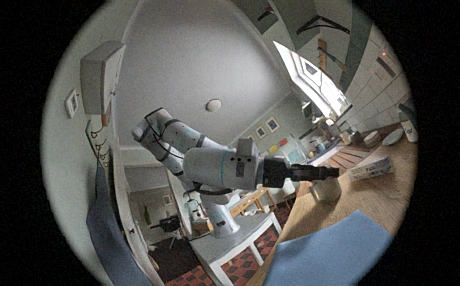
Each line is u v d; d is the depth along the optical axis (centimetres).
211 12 55.9
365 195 11.0
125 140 138.7
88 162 30.6
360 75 21.5
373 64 10.1
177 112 155.0
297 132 222.0
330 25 16.0
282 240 18.6
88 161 30.7
